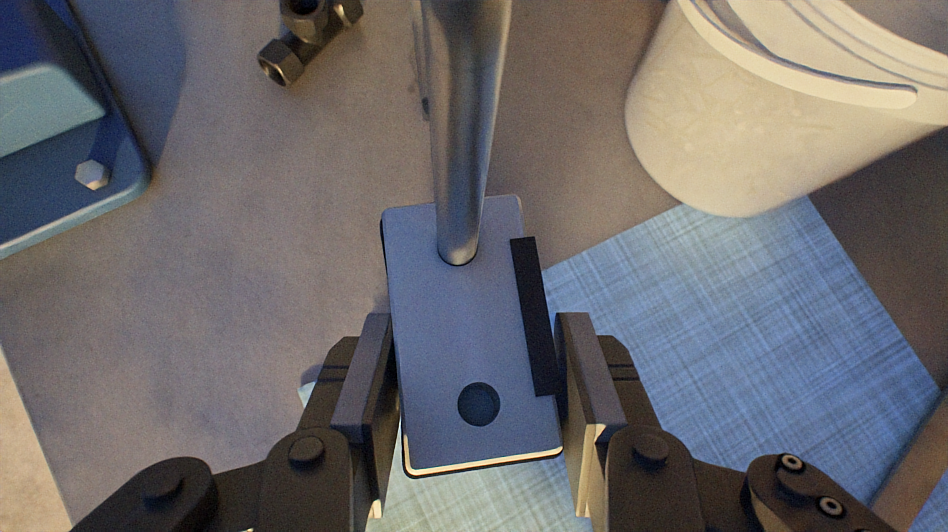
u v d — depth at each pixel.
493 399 0.117
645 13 0.440
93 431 0.314
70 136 0.347
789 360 0.368
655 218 0.388
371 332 0.110
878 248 0.402
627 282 0.372
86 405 0.318
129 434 0.316
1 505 1.028
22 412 1.076
